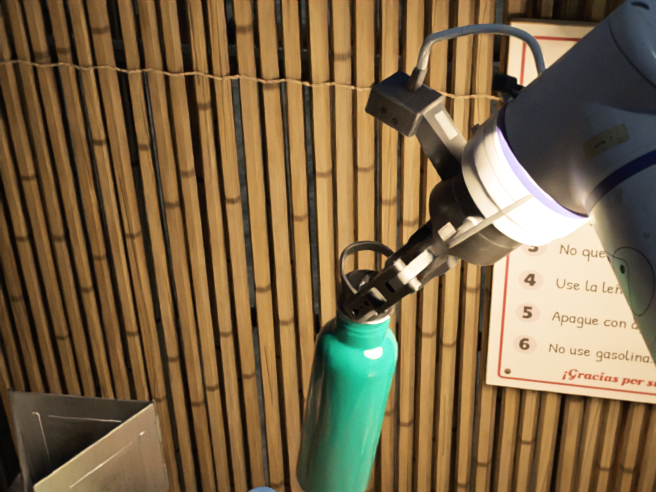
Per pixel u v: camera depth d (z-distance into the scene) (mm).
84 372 1482
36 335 1526
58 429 1330
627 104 672
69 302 1416
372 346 936
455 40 1110
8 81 1244
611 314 1228
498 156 746
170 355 1430
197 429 1493
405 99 803
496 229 783
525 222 754
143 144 1254
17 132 1281
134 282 1372
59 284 1411
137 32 1184
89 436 1329
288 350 1384
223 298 1359
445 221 803
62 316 1435
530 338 1270
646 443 1355
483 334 1311
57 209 1337
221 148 1236
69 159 1297
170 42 1175
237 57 1170
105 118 1255
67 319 1443
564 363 1280
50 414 1317
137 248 1342
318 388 969
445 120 814
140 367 1453
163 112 1226
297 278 1316
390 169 1206
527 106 730
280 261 1308
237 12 1138
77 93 1240
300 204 1256
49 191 1321
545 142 716
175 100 1214
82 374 1485
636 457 1368
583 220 760
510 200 747
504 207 753
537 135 719
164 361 1877
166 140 1245
